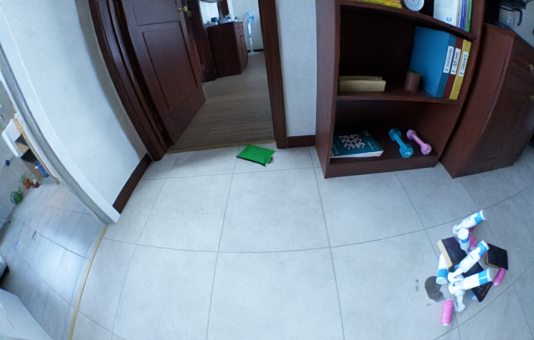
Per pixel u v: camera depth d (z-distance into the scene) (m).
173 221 0.796
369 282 0.528
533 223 0.383
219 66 2.555
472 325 0.267
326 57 0.615
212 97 1.994
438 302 0.399
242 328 0.460
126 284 0.548
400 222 0.678
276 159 1.062
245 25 3.949
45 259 0.525
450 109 0.678
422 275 0.495
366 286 0.520
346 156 0.870
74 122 0.553
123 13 0.626
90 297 0.458
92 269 0.570
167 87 1.198
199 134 1.378
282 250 0.665
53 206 0.897
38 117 0.333
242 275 0.602
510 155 0.646
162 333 0.422
